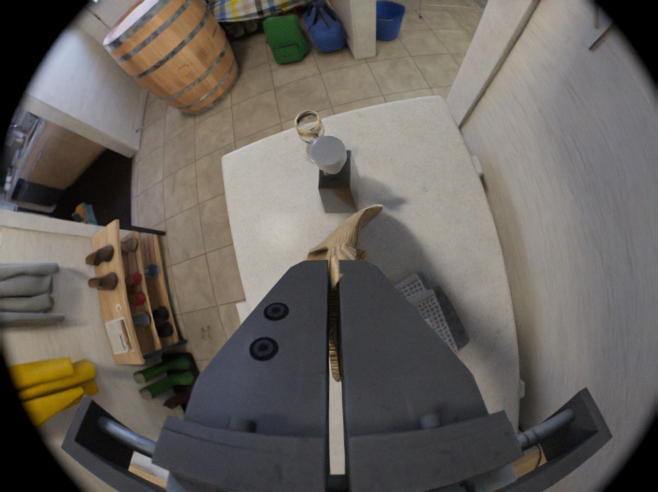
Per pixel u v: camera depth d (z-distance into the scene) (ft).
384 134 1.454
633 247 0.505
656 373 0.296
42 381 1.160
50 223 2.151
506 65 0.933
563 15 0.366
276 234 1.482
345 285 0.282
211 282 4.457
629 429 0.344
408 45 4.368
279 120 4.517
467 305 1.347
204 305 4.449
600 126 0.525
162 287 4.339
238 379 0.169
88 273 3.041
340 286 0.280
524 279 1.513
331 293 0.298
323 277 0.294
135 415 2.970
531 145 1.061
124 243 3.799
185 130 4.783
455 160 1.401
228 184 1.538
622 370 0.529
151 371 3.600
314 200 1.471
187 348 4.449
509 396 1.265
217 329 4.394
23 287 1.280
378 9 3.875
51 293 2.029
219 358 0.185
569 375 0.982
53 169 3.867
